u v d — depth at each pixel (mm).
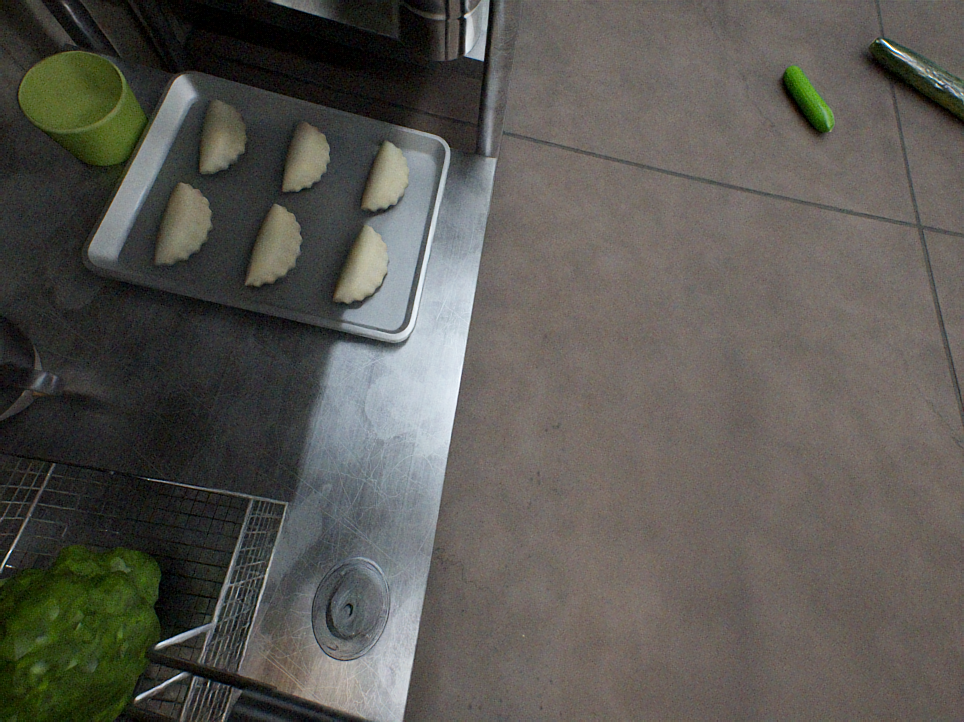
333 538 461
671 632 649
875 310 865
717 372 790
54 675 311
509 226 845
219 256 548
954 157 1014
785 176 954
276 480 474
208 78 602
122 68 622
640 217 883
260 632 430
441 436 506
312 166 579
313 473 480
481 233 599
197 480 467
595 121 953
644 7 1083
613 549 676
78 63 561
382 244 555
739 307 838
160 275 532
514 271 815
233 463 475
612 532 684
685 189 917
